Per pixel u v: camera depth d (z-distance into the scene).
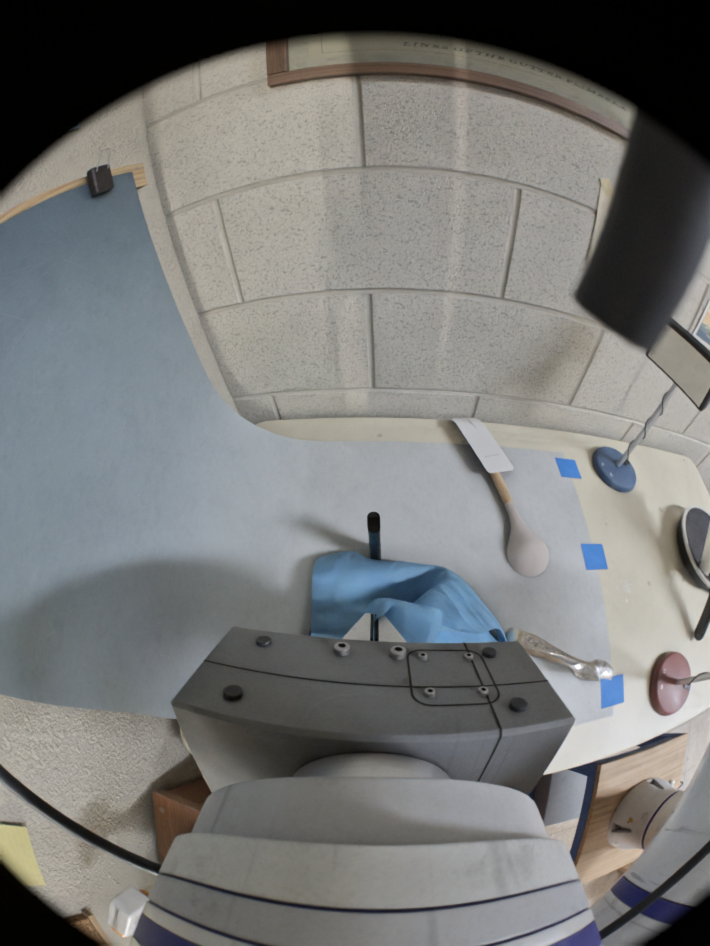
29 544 0.153
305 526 0.491
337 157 0.184
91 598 0.228
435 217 0.266
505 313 0.391
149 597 0.316
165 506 0.357
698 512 0.430
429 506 0.501
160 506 0.348
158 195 0.177
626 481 0.499
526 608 0.415
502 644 0.119
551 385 0.503
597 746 0.301
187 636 0.349
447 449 0.558
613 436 0.588
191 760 0.381
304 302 0.399
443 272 0.345
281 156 0.173
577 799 0.568
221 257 0.309
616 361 0.415
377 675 0.099
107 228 0.128
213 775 0.078
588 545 0.456
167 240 0.251
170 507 0.367
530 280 0.329
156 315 0.274
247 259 0.321
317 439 0.582
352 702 0.085
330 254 0.326
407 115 0.116
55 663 0.164
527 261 0.302
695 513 0.429
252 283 0.360
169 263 0.281
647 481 0.520
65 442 0.188
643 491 0.507
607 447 0.543
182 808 0.241
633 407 0.498
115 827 0.157
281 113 0.102
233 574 0.425
